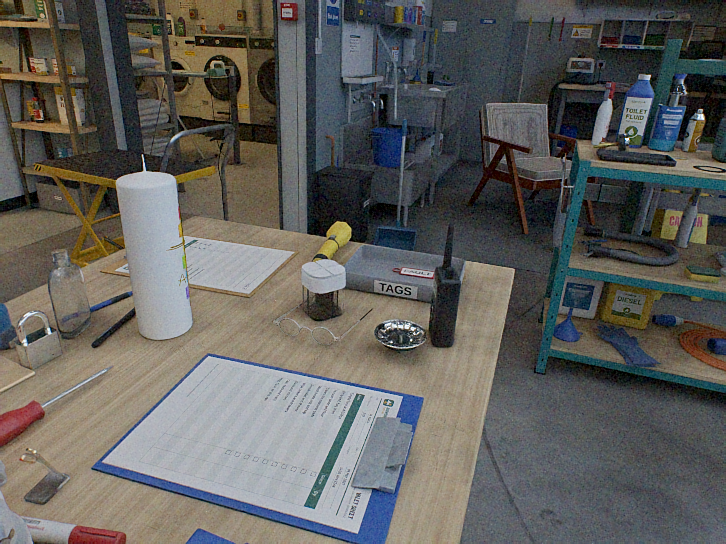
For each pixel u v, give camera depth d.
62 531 0.450
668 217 2.680
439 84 4.479
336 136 3.537
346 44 3.394
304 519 0.486
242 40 5.981
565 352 2.019
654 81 5.499
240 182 4.650
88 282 0.932
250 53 6.013
